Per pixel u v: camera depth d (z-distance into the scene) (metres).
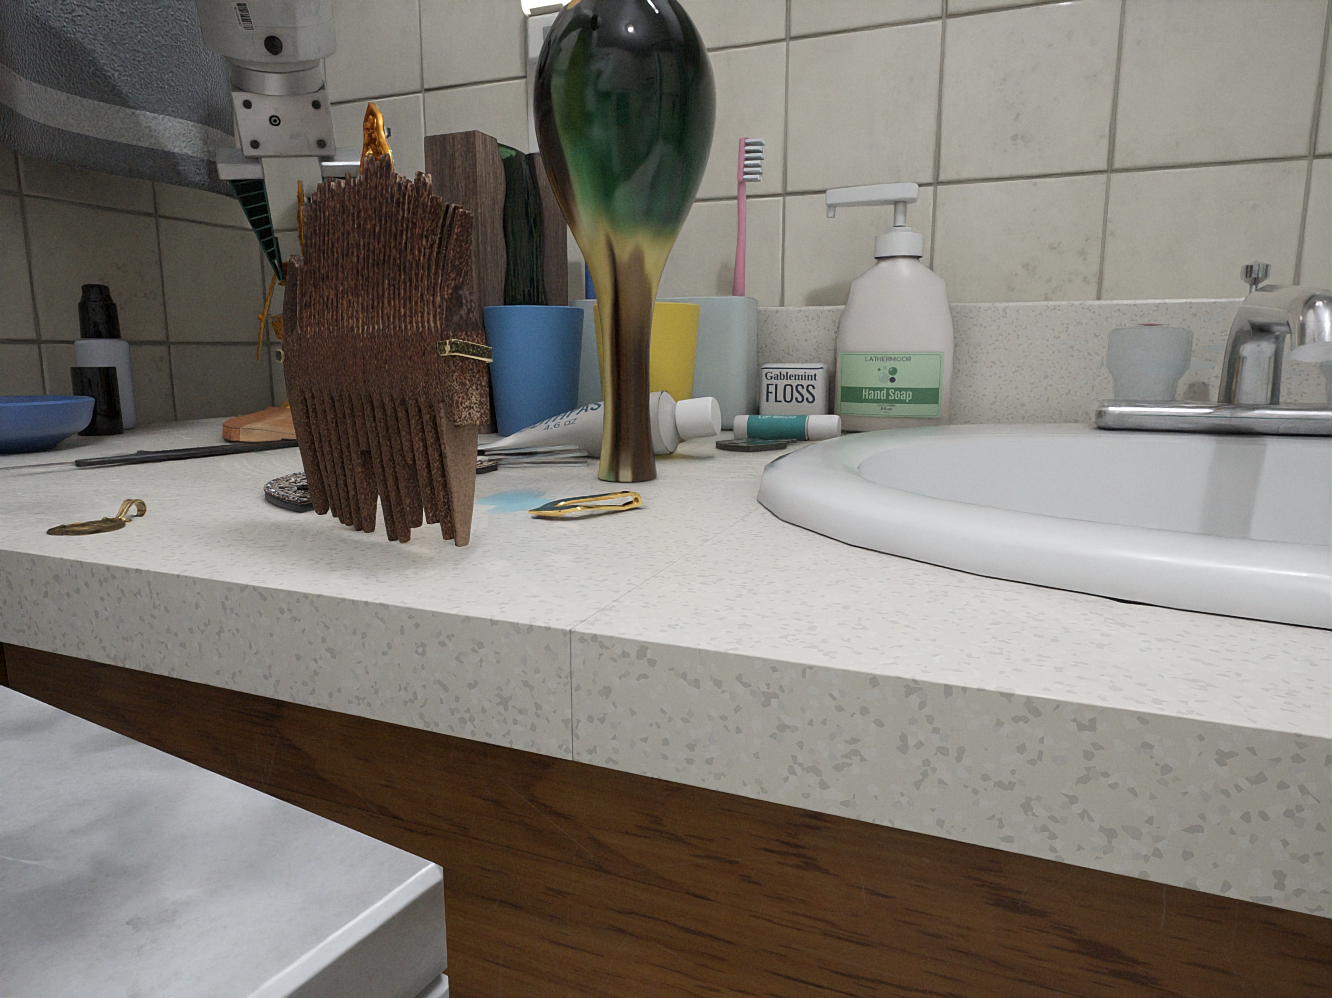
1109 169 0.555
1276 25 0.509
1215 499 0.438
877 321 0.555
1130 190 0.551
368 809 0.236
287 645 0.208
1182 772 0.135
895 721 0.152
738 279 0.595
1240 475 0.434
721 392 0.595
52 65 0.600
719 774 0.168
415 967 0.104
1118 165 0.551
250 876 0.104
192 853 0.109
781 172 0.634
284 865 0.107
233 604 0.213
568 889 0.213
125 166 0.645
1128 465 0.449
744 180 0.585
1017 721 0.144
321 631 0.203
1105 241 0.561
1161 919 0.160
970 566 0.219
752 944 0.195
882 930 0.182
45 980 0.087
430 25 0.728
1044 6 0.553
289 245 0.825
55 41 0.601
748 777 0.165
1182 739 0.135
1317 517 0.422
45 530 0.272
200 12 0.568
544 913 0.217
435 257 0.221
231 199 0.801
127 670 0.267
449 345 0.216
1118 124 0.547
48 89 0.598
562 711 0.180
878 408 0.561
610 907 0.209
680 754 0.170
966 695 0.147
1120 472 0.450
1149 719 0.136
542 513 0.287
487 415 0.228
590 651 0.175
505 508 0.306
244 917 0.097
